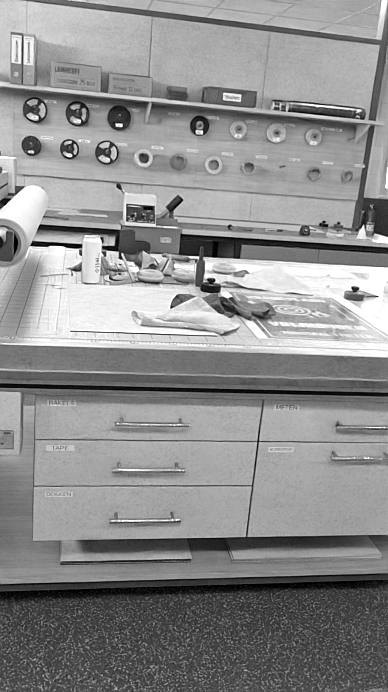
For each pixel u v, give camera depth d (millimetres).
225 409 1837
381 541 2285
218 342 1784
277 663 1910
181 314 1896
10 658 1841
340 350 1811
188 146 5024
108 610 2064
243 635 2009
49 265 2629
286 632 2038
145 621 2031
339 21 6415
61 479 1820
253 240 4502
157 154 5005
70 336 1718
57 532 1866
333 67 5047
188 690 1787
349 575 2142
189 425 1786
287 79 5019
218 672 1858
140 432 1816
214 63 4901
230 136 5052
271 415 1866
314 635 2036
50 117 4807
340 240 4570
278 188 5231
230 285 2511
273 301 2341
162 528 1918
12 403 1662
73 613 2037
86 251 2315
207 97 4719
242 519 1952
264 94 5024
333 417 1900
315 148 5184
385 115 8623
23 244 1699
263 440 1886
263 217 5305
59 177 4963
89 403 1767
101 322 1865
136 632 1982
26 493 2386
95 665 1843
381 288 2778
